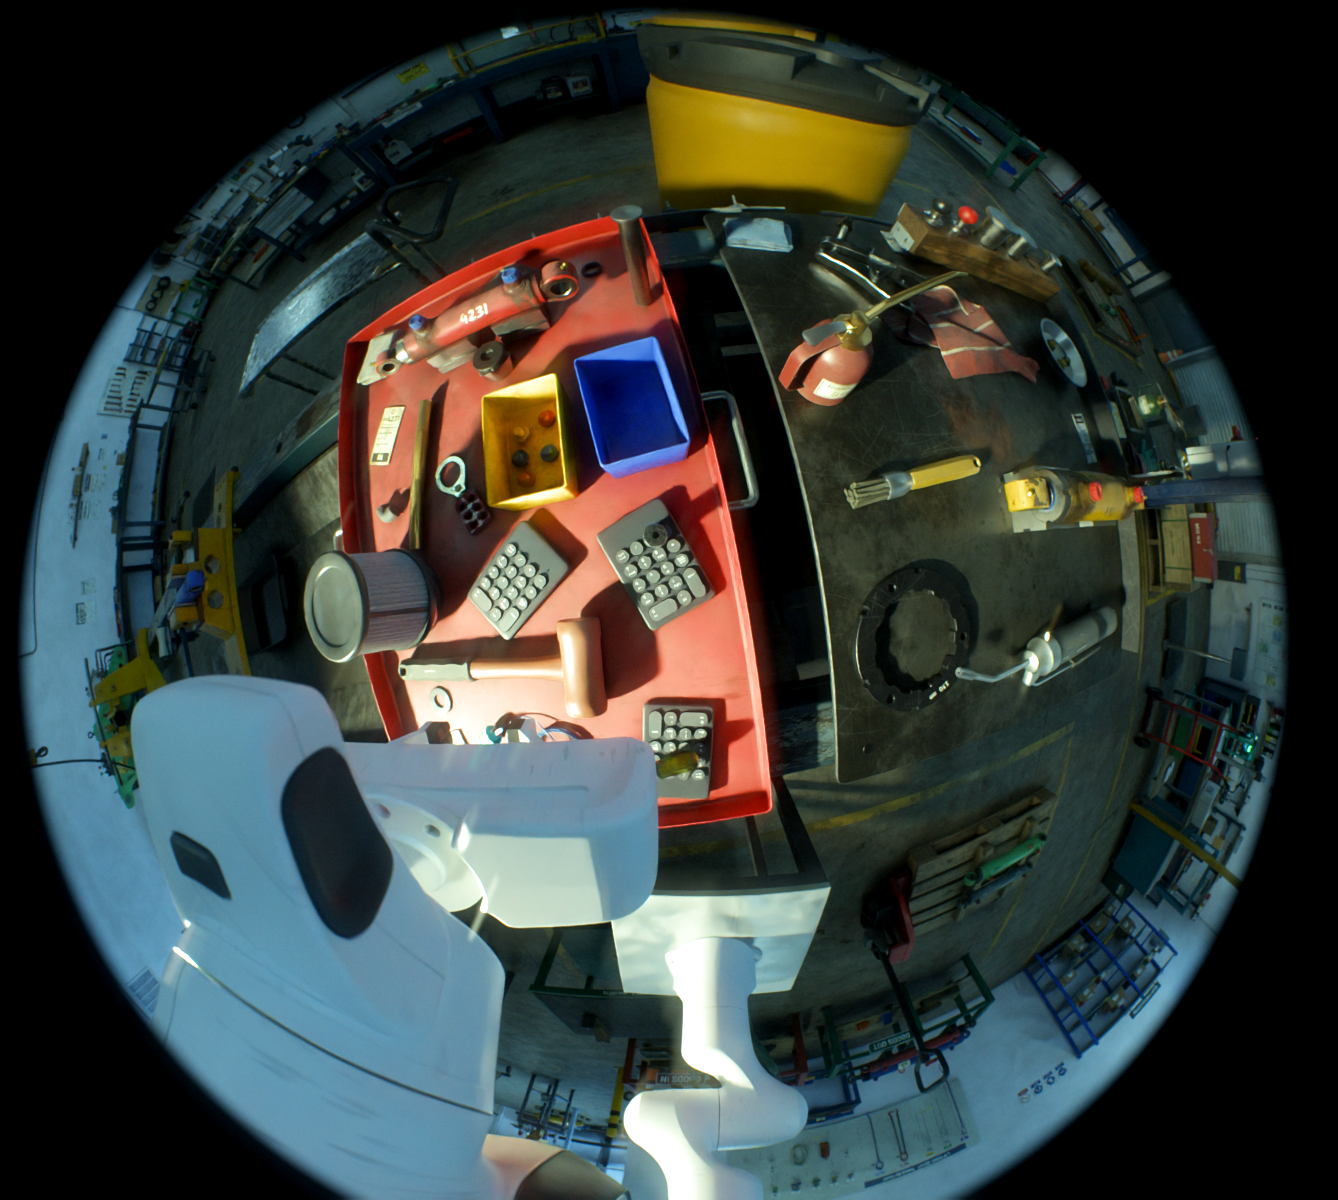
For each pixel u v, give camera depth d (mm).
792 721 445
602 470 410
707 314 431
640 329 370
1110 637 347
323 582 307
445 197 337
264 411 1405
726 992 409
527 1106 3889
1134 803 1241
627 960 551
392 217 331
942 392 333
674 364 377
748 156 400
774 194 541
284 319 446
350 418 410
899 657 407
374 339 370
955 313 293
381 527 448
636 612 437
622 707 459
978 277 257
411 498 414
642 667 448
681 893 511
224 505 459
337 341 1283
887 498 358
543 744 158
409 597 376
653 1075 2180
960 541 371
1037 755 1354
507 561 424
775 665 522
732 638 432
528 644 456
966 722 411
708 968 460
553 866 96
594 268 352
